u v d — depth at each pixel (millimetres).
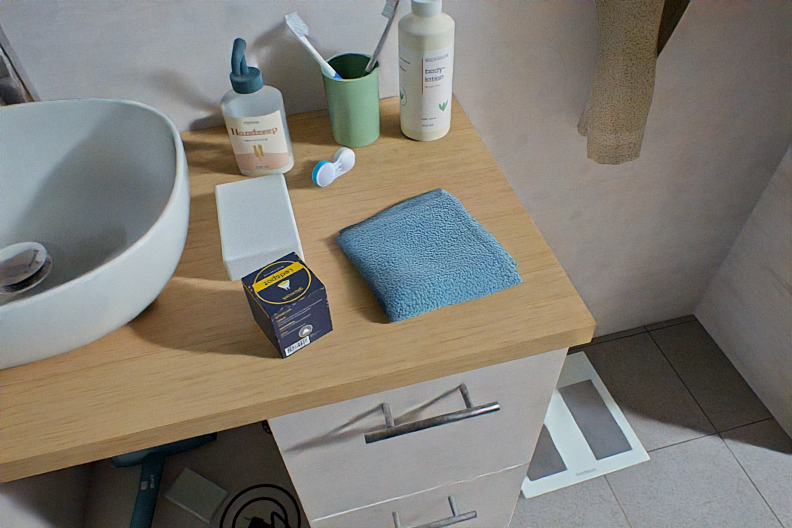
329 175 683
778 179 1187
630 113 830
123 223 628
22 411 501
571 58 868
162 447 1116
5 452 475
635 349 1474
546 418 1321
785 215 1188
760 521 1177
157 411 497
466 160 729
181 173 529
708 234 1295
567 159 1017
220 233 602
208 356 534
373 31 760
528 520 1192
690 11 861
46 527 950
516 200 673
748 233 1297
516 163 994
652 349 1472
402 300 548
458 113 803
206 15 694
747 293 1337
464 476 782
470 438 698
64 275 583
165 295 588
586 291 1337
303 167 729
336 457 644
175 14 684
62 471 1041
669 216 1211
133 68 717
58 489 1014
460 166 720
